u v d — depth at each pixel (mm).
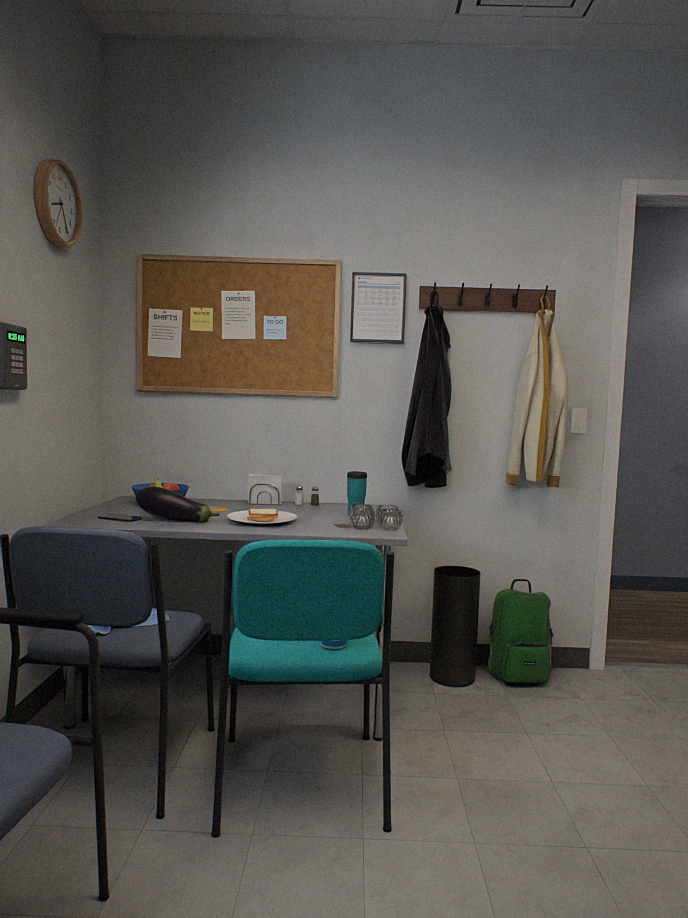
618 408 2846
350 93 2764
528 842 1753
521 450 2807
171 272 2824
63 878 1568
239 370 2857
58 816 1799
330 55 2752
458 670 2708
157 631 2007
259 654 1852
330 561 1686
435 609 2750
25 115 2167
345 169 2792
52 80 2345
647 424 4225
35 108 2231
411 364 2859
